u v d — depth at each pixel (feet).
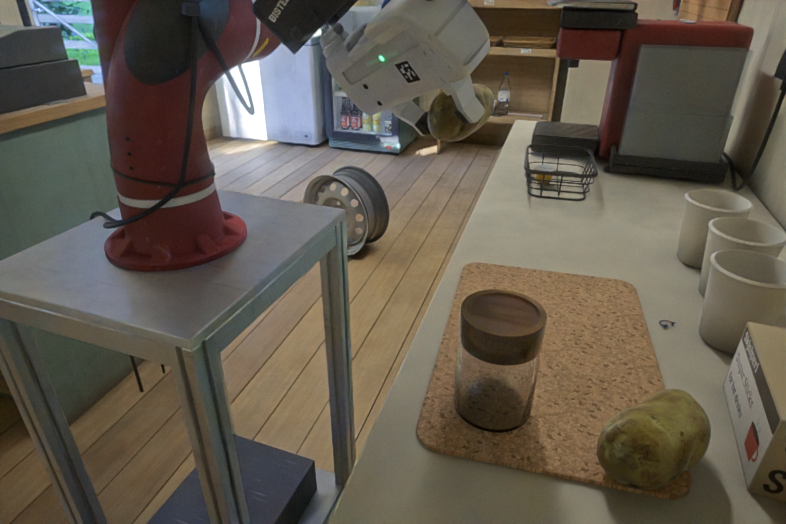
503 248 2.326
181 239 2.483
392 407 1.455
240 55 2.298
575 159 3.500
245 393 5.739
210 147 14.147
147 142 2.219
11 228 4.414
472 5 11.866
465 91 1.450
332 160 13.191
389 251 8.771
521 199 2.851
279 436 5.201
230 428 2.323
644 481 1.138
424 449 1.325
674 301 1.947
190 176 2.407
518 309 1.319
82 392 5.392
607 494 1.212
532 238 2.419
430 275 8.062
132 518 4.400
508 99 13.187
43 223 4.690
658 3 5.694
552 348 1.673
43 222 4.689
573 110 6.443
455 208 10.446
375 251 8.767
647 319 1.842
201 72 2.160
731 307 1.594
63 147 4.769
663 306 1.917
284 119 13.901
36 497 4.575
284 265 2.524
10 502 4.528
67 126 4.777
